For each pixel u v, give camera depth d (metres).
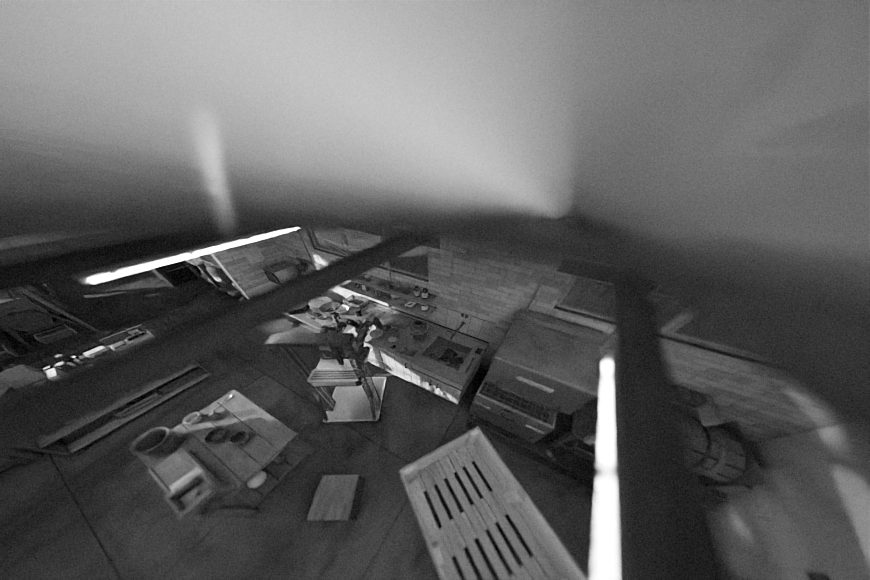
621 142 0.066
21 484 2.194
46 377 2.328
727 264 0.297
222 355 3.546
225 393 3.031
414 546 1.946
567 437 2.280
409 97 0.069
